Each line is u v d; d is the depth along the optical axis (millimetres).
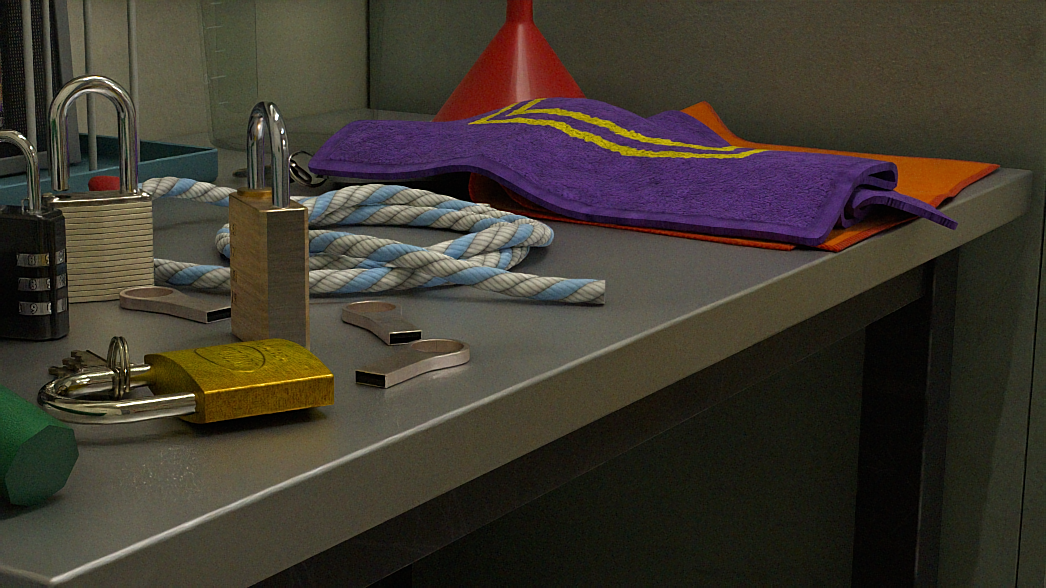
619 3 1191
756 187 853
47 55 954
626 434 736
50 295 635
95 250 693
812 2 1122
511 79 1112
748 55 1150
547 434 609
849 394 1155
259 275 614
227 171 1009
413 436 541
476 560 1333
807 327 884
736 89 1158
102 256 694
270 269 612
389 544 601
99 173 893
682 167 888
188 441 527
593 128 932
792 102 1140
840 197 832
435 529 623
